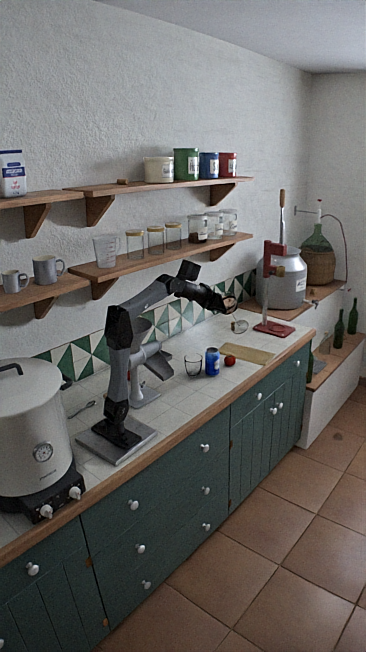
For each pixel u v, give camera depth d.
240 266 2.692
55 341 1.635
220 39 2.120
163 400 1.652
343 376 2.967
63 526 1.092
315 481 2.330
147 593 1.499
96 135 1.624
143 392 1.684
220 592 1.622
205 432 1.649
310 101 3.103
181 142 2.043
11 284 1.298
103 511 1.226
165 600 1.569
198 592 1.618
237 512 2.099
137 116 1.780
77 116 1.531
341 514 2.075
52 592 1.078
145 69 1.757
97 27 1.504
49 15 1.325
